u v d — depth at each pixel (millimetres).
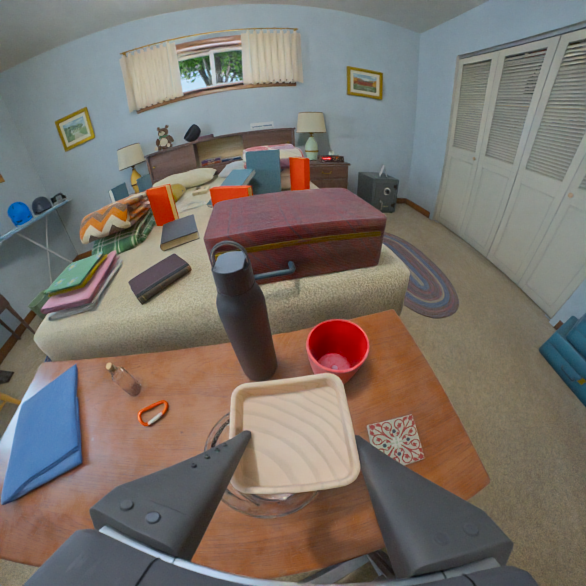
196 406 360
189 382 400
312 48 1323
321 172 1957
